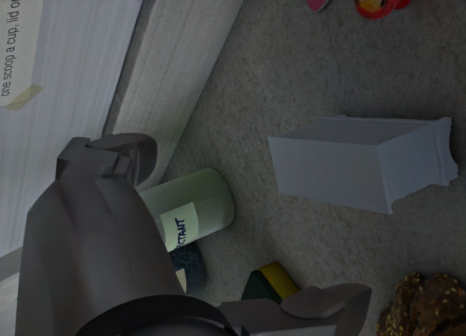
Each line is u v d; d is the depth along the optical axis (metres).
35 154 0.739
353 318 0.277
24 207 0.827
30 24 0.564
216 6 0.651
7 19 0.546
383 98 0.561
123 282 0.213
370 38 0.553
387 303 0.630
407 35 0.523
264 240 0.765
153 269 0.221
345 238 0.651
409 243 0.585
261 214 0.755
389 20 0.533
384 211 0.484
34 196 0.817
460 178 0.522
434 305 0.547
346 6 0.564
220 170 0.797
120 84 0.700
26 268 0.250
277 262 0.753
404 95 0.542
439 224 0.552
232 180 0.782
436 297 0.549
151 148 0.339
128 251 0.222
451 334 0.535
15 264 0.673
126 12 0.619
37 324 0.233
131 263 0.219
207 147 0.805
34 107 0.667
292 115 0.661
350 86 0.587
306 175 0.543
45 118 0.692
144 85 0.701
